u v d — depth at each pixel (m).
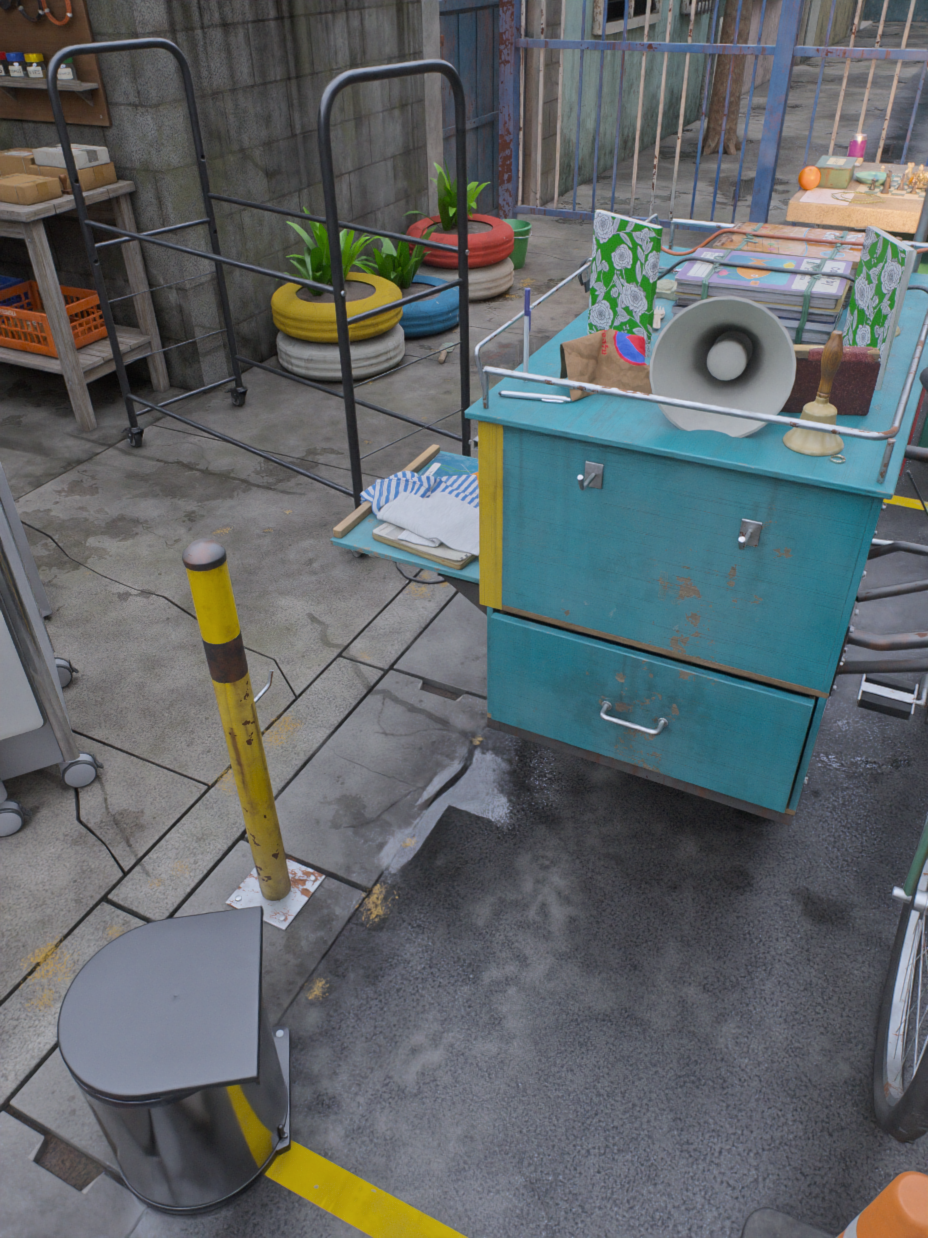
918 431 3.483
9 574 1.737
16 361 3.542
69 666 2.345
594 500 1.426
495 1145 1.449
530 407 1.433
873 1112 1.482
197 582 1.373
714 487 1.325
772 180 5.072
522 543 1.533
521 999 1.648
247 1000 1.273
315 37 3.910
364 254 4.644
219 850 1.926
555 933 1.755
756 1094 1.508
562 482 1.434
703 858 1.893
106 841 1.949
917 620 2.533
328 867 1.887
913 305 1.795
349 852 1.917
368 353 3.864
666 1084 1.523
